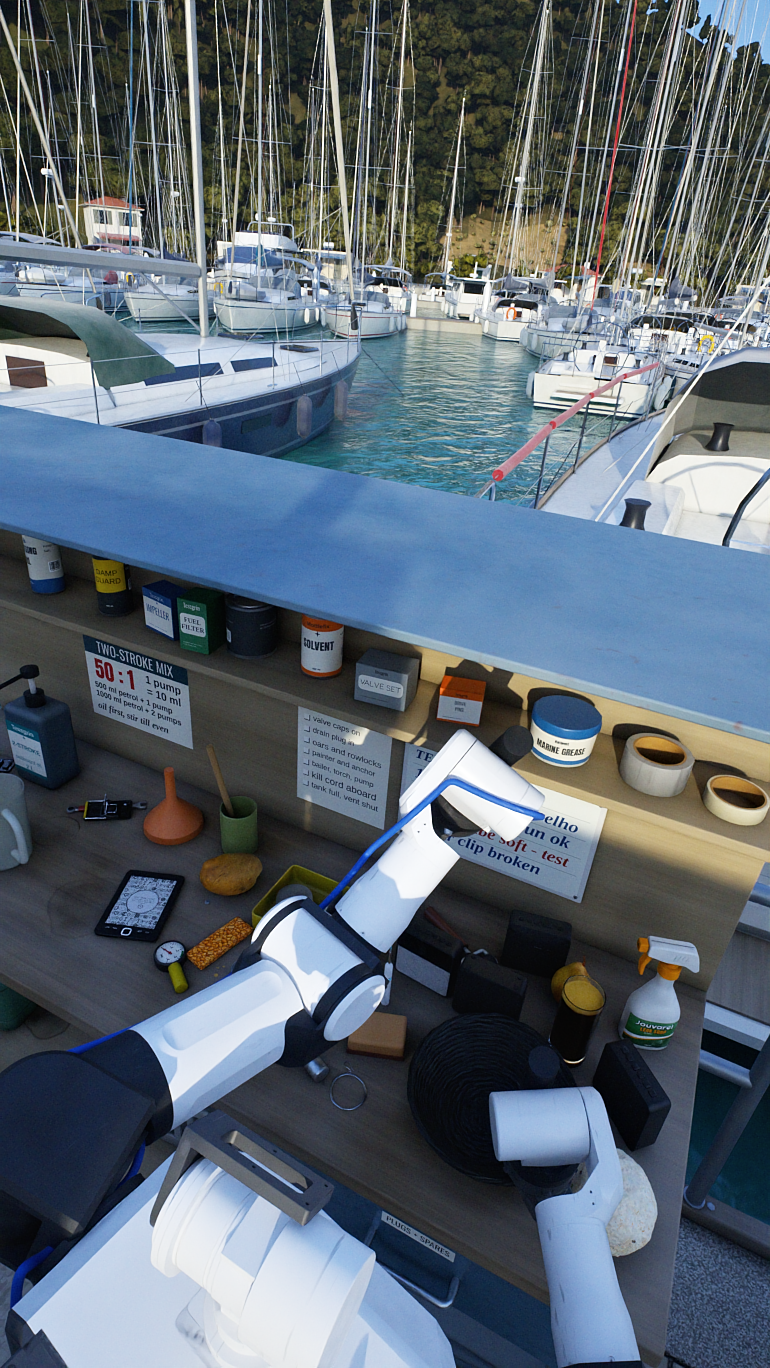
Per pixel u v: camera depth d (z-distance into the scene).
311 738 1.480
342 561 0.892
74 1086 0.544
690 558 1.000
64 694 1.791
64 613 1.424
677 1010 1.160
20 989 1.233
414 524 1.045
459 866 1.449
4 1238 0.551
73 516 0.966
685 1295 1.630
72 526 0.932
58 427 1.431
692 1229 1.746
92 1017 1.179
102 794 1.662
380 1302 0.468
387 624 0.742
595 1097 0.785
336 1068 1.134
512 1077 1.134
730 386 5.432
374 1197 0.995
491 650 0.707
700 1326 1.583
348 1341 0.439
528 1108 0.777
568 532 1.065
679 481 5.221
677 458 5.163
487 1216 0.970
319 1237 0.390
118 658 1.642
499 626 0.757
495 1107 0.780
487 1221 0.965
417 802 0.762
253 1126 1.066
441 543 0.979
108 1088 0.552
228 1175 0.423
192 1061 0.609
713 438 5.202
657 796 1.044
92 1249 0.472
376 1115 1.075
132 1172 0.571
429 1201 0.980
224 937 1.319
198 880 1.454
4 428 1.389
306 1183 0.415
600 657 0.711
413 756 1.371
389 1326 0.450
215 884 1.374
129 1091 0.556
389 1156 1.027
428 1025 1.210
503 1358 1.369
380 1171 1.009
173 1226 0.393
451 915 1.422
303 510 1.065
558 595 0.845
